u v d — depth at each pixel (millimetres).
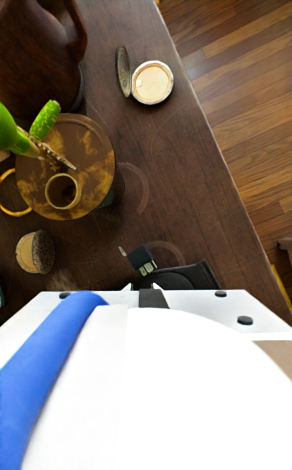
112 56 413
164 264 392
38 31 294
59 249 421
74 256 416
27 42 287
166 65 398
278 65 1185
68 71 347
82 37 331
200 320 67
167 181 394
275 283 366
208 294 145
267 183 1183
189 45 1254
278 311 365
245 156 1201
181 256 389
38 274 426
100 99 415
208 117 1232
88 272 412
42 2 435
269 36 1194
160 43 401
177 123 394
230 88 1218
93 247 412
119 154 408
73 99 389
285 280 1162
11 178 438
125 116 407
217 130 1224
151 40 403
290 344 99
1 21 254
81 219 416
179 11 1266
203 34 1244
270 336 99
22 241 424
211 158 384
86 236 414
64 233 420
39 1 436
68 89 361
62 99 364
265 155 1187
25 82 316
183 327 60
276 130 1181
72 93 376
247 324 107
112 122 411
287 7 1184
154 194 397
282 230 1168
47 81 331
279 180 1174
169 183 394
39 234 372
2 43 267
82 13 423
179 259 389
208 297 140
